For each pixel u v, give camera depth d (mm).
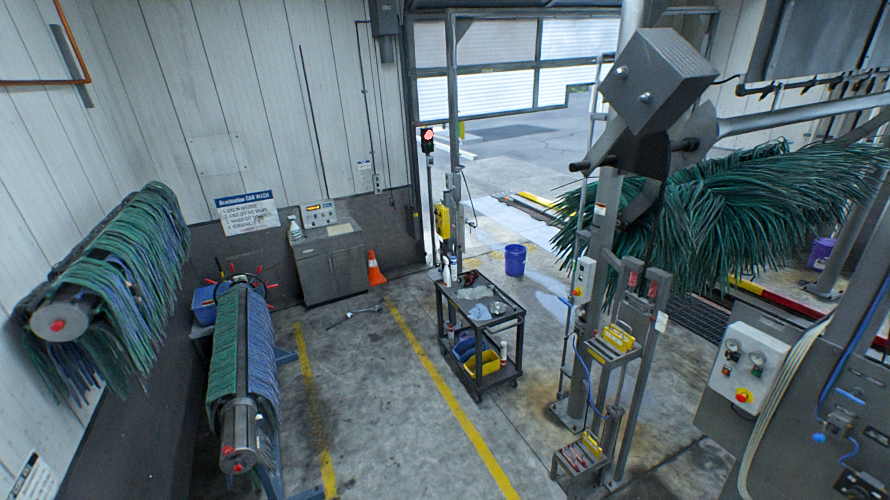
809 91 4809
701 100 5985
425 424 3062
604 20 5284
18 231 1621
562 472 2635
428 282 5073
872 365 1313
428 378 3512
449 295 3231
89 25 3028
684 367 3446
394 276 5274
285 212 4527
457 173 3800
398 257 5424
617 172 2120
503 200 7795
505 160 11057
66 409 1638
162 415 2558
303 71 4048
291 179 4413
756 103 5342
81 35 2819
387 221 5135
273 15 3756
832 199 3679
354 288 4739
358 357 3826
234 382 2154
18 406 1389
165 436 2523
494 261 5496
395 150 4804
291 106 4126
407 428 3038
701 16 4637
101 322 1529
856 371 1354
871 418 1348
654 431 2884
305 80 4088
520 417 3068
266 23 3757
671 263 2599
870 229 4596
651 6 1866
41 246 1748
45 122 2042
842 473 1404
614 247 3201
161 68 3554
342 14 3998
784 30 1579
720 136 2110
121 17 3312
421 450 2857
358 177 4737
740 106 5526
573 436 2886
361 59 4211
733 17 5354
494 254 5696
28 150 1832
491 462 2738
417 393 3358
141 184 3297
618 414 2375
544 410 3115
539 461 2723
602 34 5362
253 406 2083
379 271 5176
